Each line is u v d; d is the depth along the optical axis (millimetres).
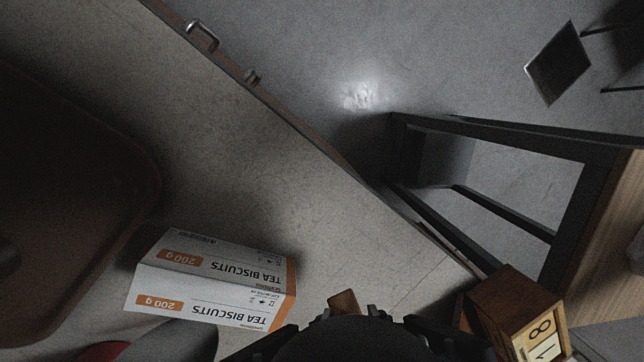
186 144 230
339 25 1024
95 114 208
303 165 259
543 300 311
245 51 988
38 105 195
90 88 201
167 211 247
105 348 273
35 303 247
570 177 1576
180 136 226
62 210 224
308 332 75
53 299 249
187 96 217
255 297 230
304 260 299
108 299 265
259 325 242
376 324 74
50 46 188
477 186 1450
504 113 1322
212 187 248
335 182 273
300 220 280
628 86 1428
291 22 986
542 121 1388
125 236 225
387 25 1061
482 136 631
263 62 1013
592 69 1341
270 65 1022
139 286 203
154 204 221
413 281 348
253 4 942
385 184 1320
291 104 1090
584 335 1785
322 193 274
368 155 1245
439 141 1016
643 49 1364
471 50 1171
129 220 225
